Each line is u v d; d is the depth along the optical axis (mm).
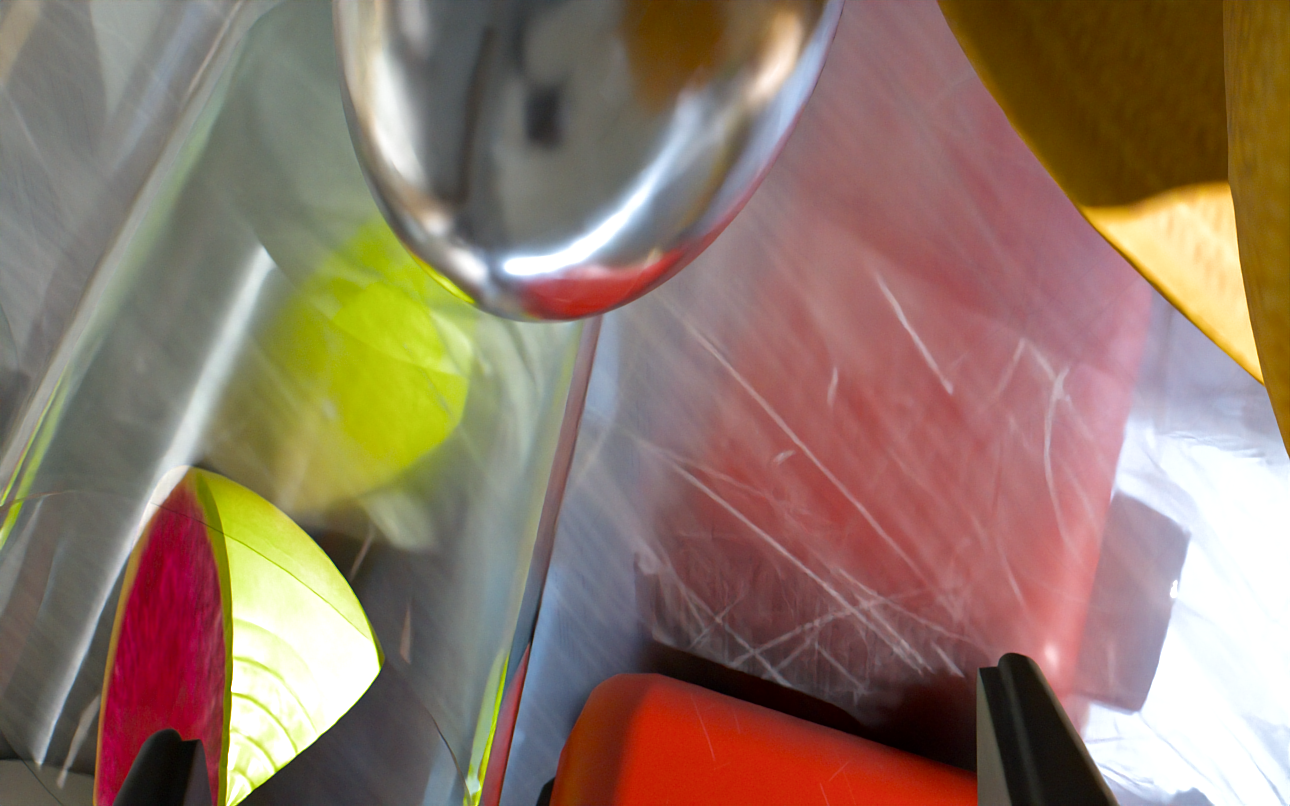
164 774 102
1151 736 399
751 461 368
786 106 253
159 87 331
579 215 233
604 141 231
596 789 370
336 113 330
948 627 387
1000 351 345
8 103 336
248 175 340
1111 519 366
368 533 392
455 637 408
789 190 330
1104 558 372
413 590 401
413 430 373
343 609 373
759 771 380
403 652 413
